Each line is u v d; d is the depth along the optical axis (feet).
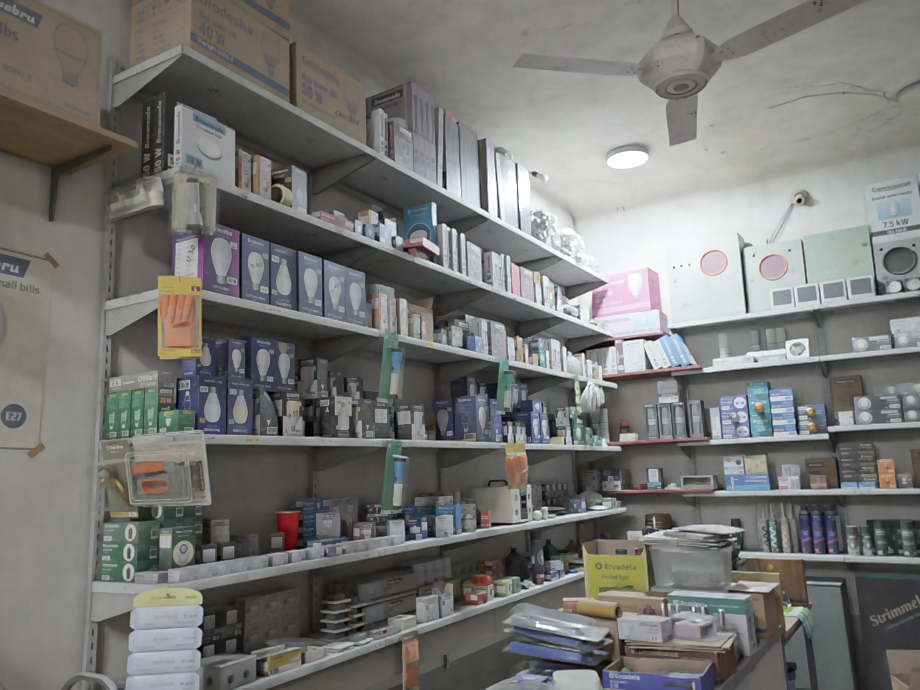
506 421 13.542
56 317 7.850
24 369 7.510
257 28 9.195
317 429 9.768
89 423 8.012
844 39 12.885
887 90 14.727
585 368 17.159
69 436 7.815
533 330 16.542
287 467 10.352
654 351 17.847
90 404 8.046
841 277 16.354
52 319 7.812
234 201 8.926
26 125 7.073
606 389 18.409
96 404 8.103
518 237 15.104
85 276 8.175
